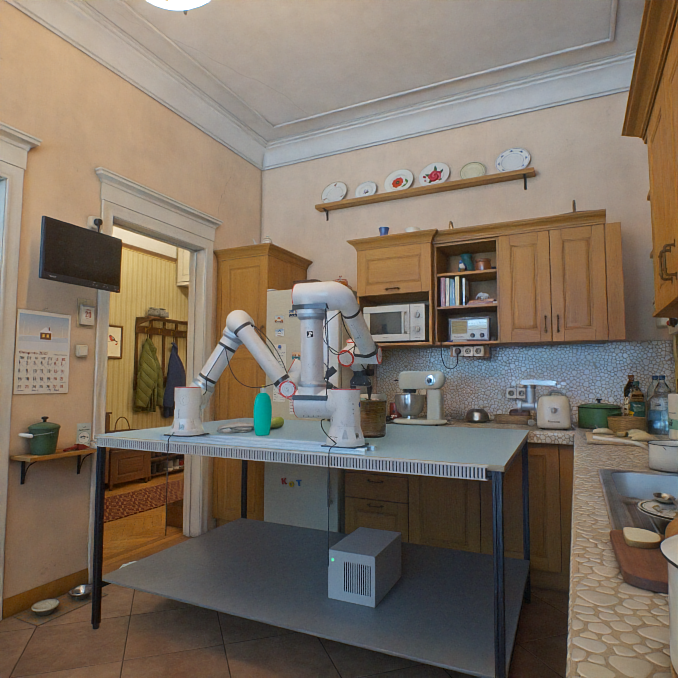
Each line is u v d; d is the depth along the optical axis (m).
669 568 0.472
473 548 2.915
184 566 2.500
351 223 4.097
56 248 2.493
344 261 4.102
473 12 2.785
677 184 1.355
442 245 3.400
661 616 0.595
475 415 3.326
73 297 2.792
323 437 2.314
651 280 3.116
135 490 5.161
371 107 3.779
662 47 1.398
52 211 2.690
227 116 3.875
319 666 2.014
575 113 3.381
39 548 2.569
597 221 2.952
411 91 3.543
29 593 2.504
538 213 3.447
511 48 3.089
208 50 3.122
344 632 1.852
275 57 3.190
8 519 2.433
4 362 2.429
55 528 2.652
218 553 2.691
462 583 2.304
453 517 2.980
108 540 3.576
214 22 2.873
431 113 3.755
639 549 0.787
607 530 0.942
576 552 0.825
